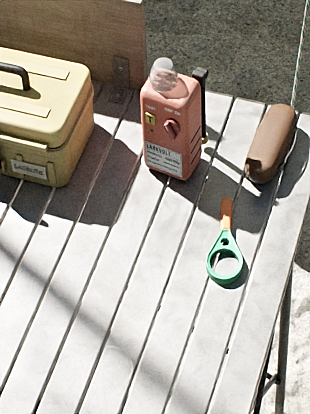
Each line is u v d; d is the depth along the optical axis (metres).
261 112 2.007
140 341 1.699
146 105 1.833
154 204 1.876
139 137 1.979
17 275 1.791
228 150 1.950
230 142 1.962
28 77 1.884
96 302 1.750
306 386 2.553
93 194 1.896
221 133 1.984
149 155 1.897
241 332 1.702
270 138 1.904
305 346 2.624
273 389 2.552
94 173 1.928
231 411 1.613
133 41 1.991
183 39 3.350
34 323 1.728
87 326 1.721
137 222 1.852
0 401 1.639
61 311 1.741
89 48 2.035
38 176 1.894
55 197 1.896
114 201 1.884
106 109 2.029
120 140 1.976
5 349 1.699
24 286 1.776
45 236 1.841
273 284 1.758
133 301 1.748
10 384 1.657
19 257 1.815
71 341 1.704
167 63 3.283
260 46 3.316
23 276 1.789
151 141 1.876
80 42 2.034
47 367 1.675
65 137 1.855
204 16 3.416
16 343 1.706
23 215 1.872
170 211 1.865
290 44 3.317
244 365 1.663
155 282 1.771
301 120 1.990
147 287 1.765
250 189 1.889
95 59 2.046
